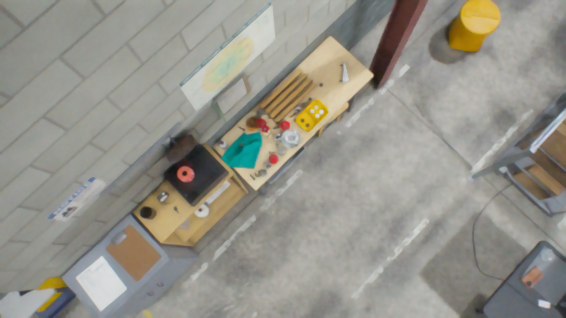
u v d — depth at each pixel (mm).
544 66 4561
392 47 3839
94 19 1591
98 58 1761
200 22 2123
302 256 4238
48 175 2111
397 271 4197
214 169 3271
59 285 3296
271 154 3552
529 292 3510
